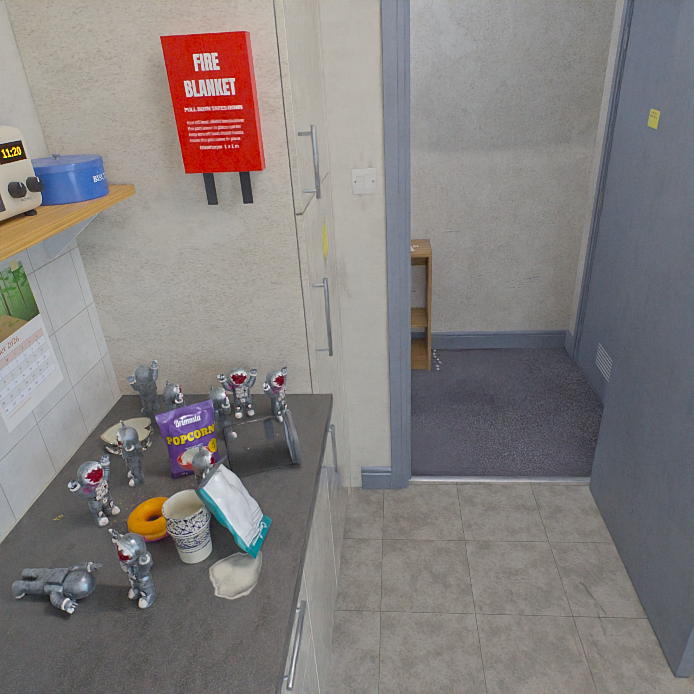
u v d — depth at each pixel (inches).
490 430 111.49
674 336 64.65
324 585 62.22
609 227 112.23
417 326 129.02
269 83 45.92
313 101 58.67
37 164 42.40
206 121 46.12
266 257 53.06
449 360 138.32
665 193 66.36
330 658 70.21
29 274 46.69
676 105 63.49
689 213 60.98
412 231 130.86
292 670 36.32
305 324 56.42
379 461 95.58
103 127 48.47
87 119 48.24
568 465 101.01
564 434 109.17
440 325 141.76
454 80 115.35
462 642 71.25
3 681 32.76
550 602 75.81
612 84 107.73
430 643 71.35
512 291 136.15
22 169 37.92
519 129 118.89
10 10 44.70
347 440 91.66
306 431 53.76
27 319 46.31
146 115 47.76
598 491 90.16
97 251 53.96
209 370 59.49
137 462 46.98
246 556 40.28
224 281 54.52
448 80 115.43
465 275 135.05
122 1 43.87
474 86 115.62
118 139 48.86
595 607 74.78
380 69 67.32
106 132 48.65
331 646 71.66
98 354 57.24
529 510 91.34
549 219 127.37
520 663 68.40
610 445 84.76
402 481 96.79
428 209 128.19
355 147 71.73
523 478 98.10
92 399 56.02
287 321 56.11
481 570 81.12
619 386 80.99
